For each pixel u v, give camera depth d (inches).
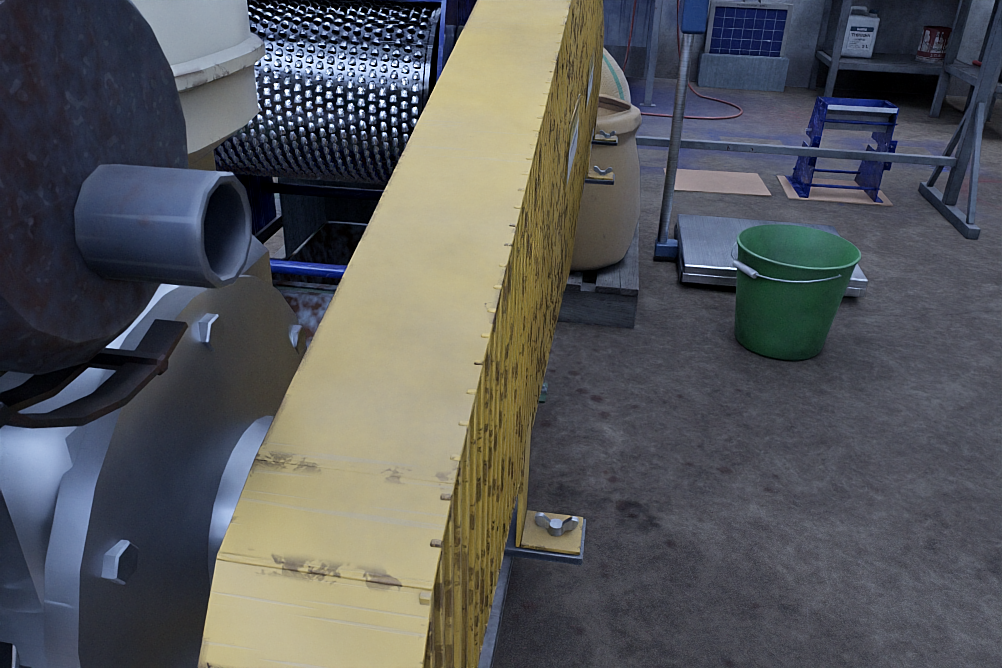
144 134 5.69
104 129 5.23
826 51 194.82
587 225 78.89
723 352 78.92
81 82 4.96
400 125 27.17
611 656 46.31
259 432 10.67
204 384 9.67
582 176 36.36
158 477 8.86
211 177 5.05
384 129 27.22
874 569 52.95
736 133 158.67
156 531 8.84
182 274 5.08
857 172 129.04
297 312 36.72
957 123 172.53
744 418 68.64
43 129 4.67
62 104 4.81
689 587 51.22
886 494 59.93
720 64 197.72
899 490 60.39
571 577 51.78
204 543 9.78
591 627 48.17
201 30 9.30
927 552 54.47
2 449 7.74
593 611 49.28
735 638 47.65
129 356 6.22
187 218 4.89
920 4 191.69
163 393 9.01
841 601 50.40
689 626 48.39
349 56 26.83
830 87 183.37
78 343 5.20
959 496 59.88
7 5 4.29
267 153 28.89
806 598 50.57
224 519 9.89
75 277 5.09
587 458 63.11
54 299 4.91
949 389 73.65
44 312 4.83
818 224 112.63
